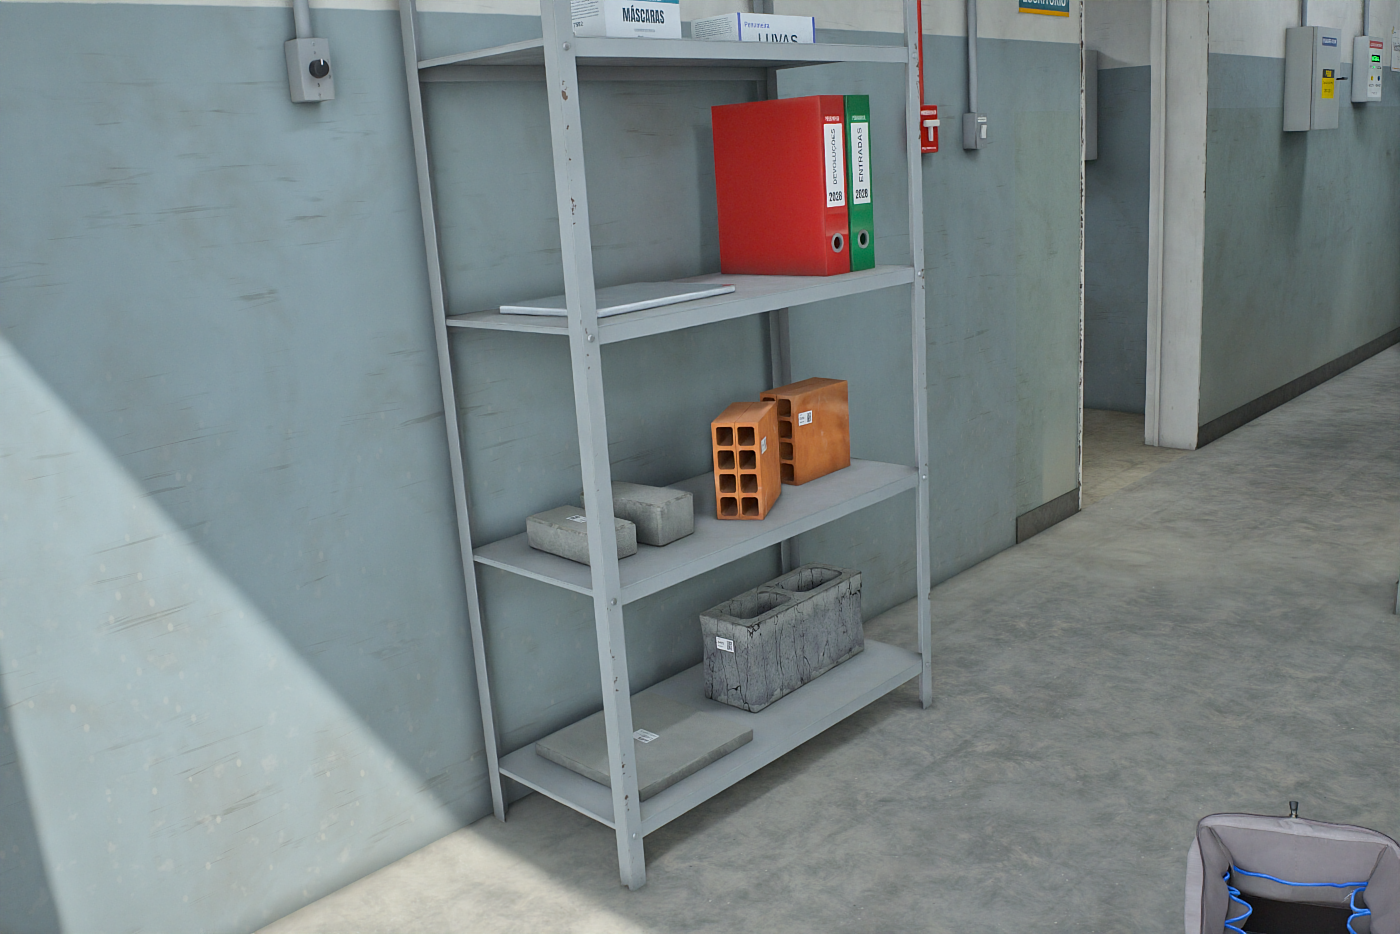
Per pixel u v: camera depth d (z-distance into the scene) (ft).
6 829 5.635
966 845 7.087
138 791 6.092
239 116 6.026
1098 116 17.075
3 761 5.591
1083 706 8.719
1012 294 11.667
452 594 7.368
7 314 5.368
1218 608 10.314
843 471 8.542
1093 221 17.495
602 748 7.569
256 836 6.610
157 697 6.107
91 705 5.866
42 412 5.533
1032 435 12.305
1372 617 9.879
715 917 6.571
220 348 6.119
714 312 6.733
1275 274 16.845
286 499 6.494
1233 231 15.523
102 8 5.479
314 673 6.750
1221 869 5.759
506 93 7.174
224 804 6.448
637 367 8.234
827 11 9.174
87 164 5.531
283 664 6.604
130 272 5.742
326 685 6.815
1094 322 17.846
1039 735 8.342
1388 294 21.193
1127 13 16.438
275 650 6.558
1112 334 17.690
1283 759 7.764
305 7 6.088
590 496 6.302
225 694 6.377
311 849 6.873
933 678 9.361
